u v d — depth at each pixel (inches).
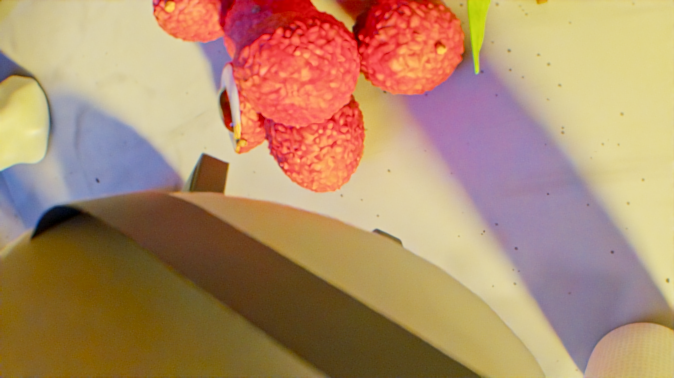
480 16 4.79
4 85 8.79
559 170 6.75
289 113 5.51
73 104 9.22
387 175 7.78
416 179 7.64
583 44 5.64
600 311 7.65
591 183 6.66
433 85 6.00
